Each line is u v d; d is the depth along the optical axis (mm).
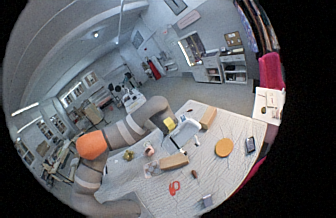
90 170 194
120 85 7339
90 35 2939
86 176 153
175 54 3587
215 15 1093
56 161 872
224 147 278
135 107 2353
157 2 2209
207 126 503
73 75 5456
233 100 1175
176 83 3879
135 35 5587
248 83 1011
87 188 105
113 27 3556
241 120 316
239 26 693
